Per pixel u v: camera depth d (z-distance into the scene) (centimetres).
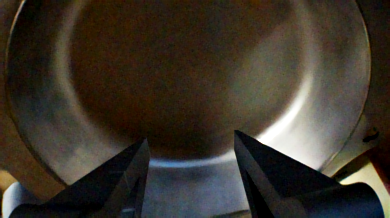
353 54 16.5
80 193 8.8
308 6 17.6
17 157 17.5
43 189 19.4
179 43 19.5
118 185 9.6
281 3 18.3
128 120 22.8
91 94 21.1
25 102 16.5
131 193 11.5
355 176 23.2
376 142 19.3
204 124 23.6
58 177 19.0
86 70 20.0
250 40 19.7
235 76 21.3
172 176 24.5
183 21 18.6
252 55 20.4
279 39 19.8
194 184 24.4
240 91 22.1
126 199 10.2
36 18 14.1
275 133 23.8
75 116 21.1
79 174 20.5
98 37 18.7
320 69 20.1
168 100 22.0
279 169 9.6
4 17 12.2
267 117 23.7
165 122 23.2
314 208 6.5
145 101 21.9
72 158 20.4
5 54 13.3
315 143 21.1
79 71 20.0
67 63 19.3
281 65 21.0
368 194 6.6
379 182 22.0
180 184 24.3
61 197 8.6
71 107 20.8
